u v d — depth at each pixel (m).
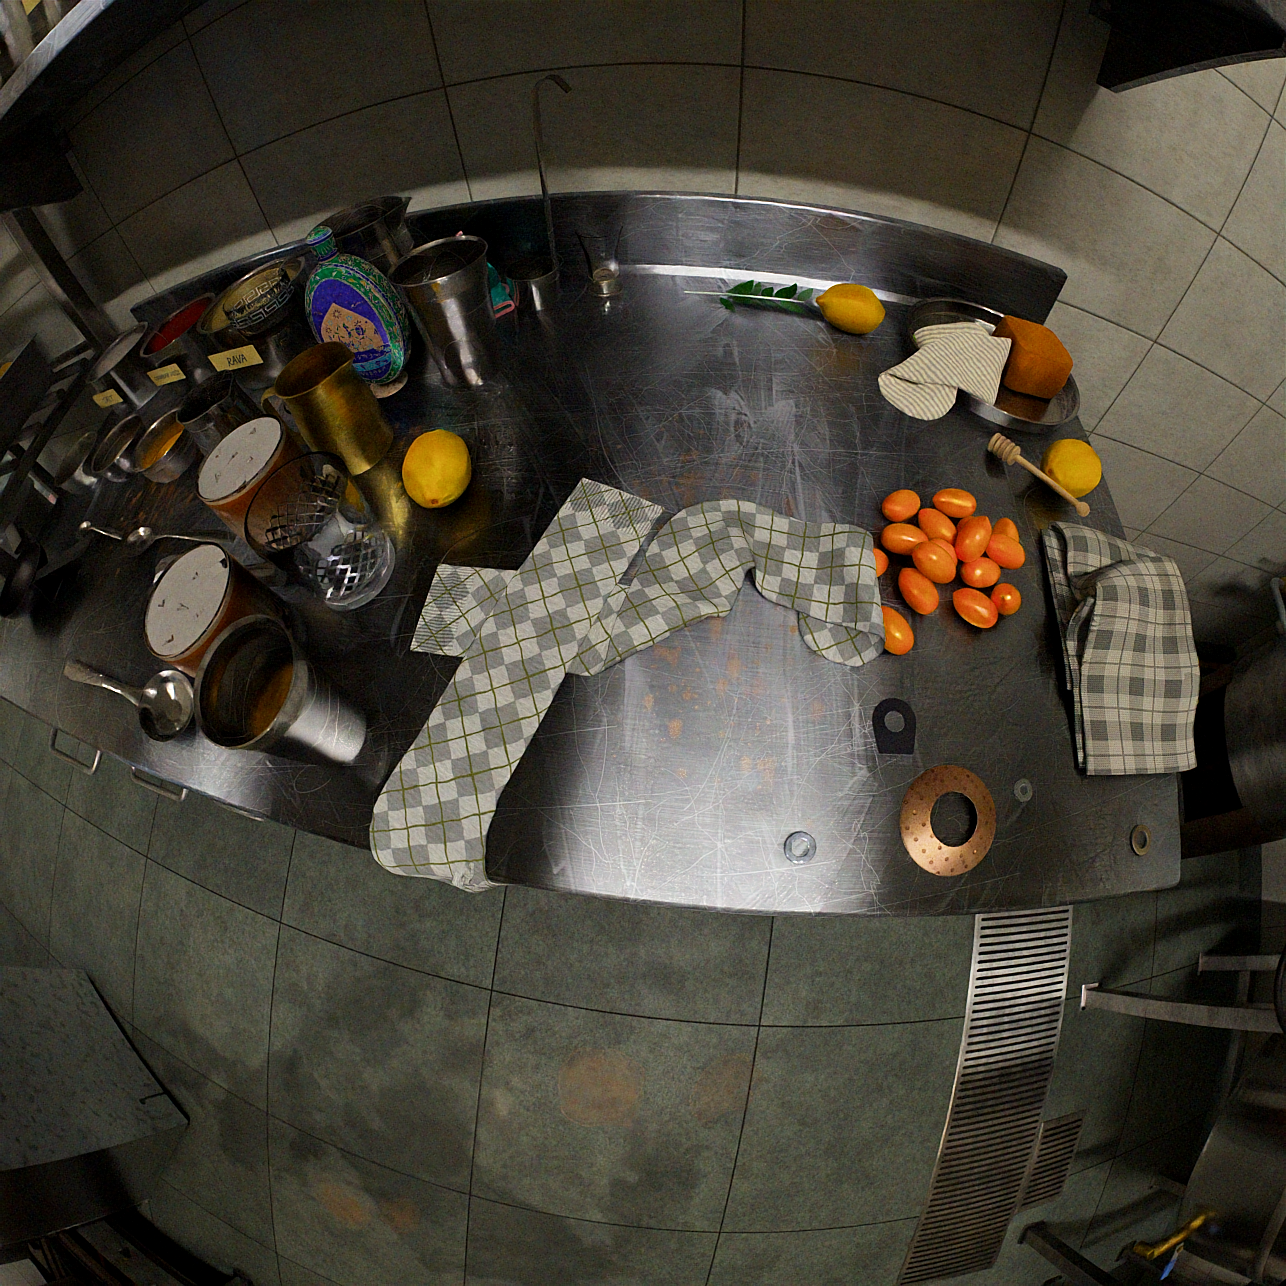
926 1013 0.904
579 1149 0.823
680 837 0.310
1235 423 0.484
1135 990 0.826
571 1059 0.916
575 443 0.435
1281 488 0.532
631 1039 0.932
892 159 0.381
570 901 1.059
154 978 0.938
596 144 0.421
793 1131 0.818
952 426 0.434
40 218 0.320
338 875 1.084
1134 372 0.507
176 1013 0.903
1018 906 0.274
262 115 0.332
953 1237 0.613
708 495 0.407
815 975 0.967
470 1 0.256
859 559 0.341
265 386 0.510
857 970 0.963
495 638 0.362
